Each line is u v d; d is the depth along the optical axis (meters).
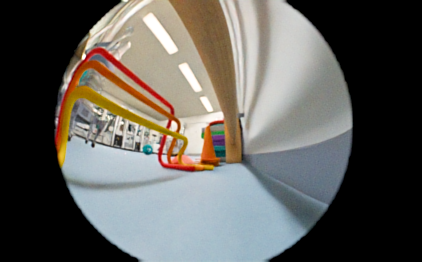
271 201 0.063
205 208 0.076
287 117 0.113
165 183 0.158
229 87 0.105
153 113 5.838
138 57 1.863
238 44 0.293
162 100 0.358
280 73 0.102
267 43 0.095
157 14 0.730
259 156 0.286
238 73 0.554
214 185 0.164
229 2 0.086
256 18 0.067
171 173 0.266
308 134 0.061
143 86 0.259
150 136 6.320
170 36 1.482
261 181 0.146
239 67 0.458
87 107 0.265
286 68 0.080
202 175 0.264
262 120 0.256
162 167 0.367
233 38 0.328
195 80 3.181
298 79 0.063
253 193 0.100
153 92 0.305
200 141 5.559
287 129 0.116
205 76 3.039
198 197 0.107
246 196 0.096
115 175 0.113
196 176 0.249
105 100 0.098
